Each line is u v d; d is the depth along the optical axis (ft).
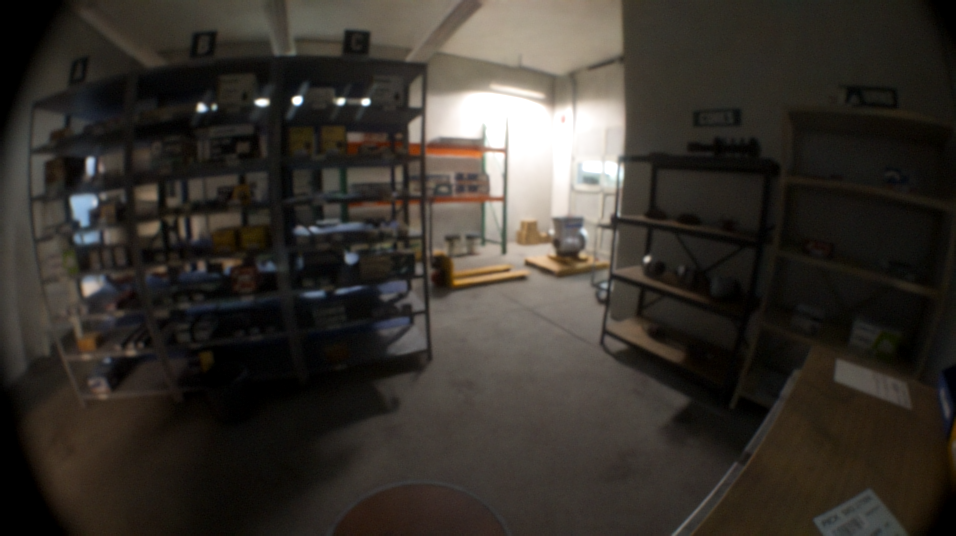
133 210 3.582
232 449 3.856
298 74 5.377
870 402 1.158
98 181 3.013
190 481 2.938
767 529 0.716
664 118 7.528
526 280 14.126
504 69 18.390
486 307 10.949
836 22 3.164
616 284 9.802
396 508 1.653
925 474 0.474
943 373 0.848
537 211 23.606
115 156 8.616
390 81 5.734
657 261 7.313
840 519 0.593
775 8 4.202
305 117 5.626
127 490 2.161
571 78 20.312
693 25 6.085
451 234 18.564
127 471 2.462
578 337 8.825
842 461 0.863
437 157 18.919
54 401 2.571
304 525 2.953
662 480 3.901
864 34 2.738
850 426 1.051
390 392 6.136
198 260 4.499
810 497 0.767
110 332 4.177
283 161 5.019
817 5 3.359
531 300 11.692
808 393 1.438
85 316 3.134
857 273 3.198
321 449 4.366
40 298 3.538
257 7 8.978
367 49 5.230
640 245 8.856
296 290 5.637
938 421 0.683
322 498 3.450
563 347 8.247
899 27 1.970
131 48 5.597
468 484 4.047
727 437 4.533
